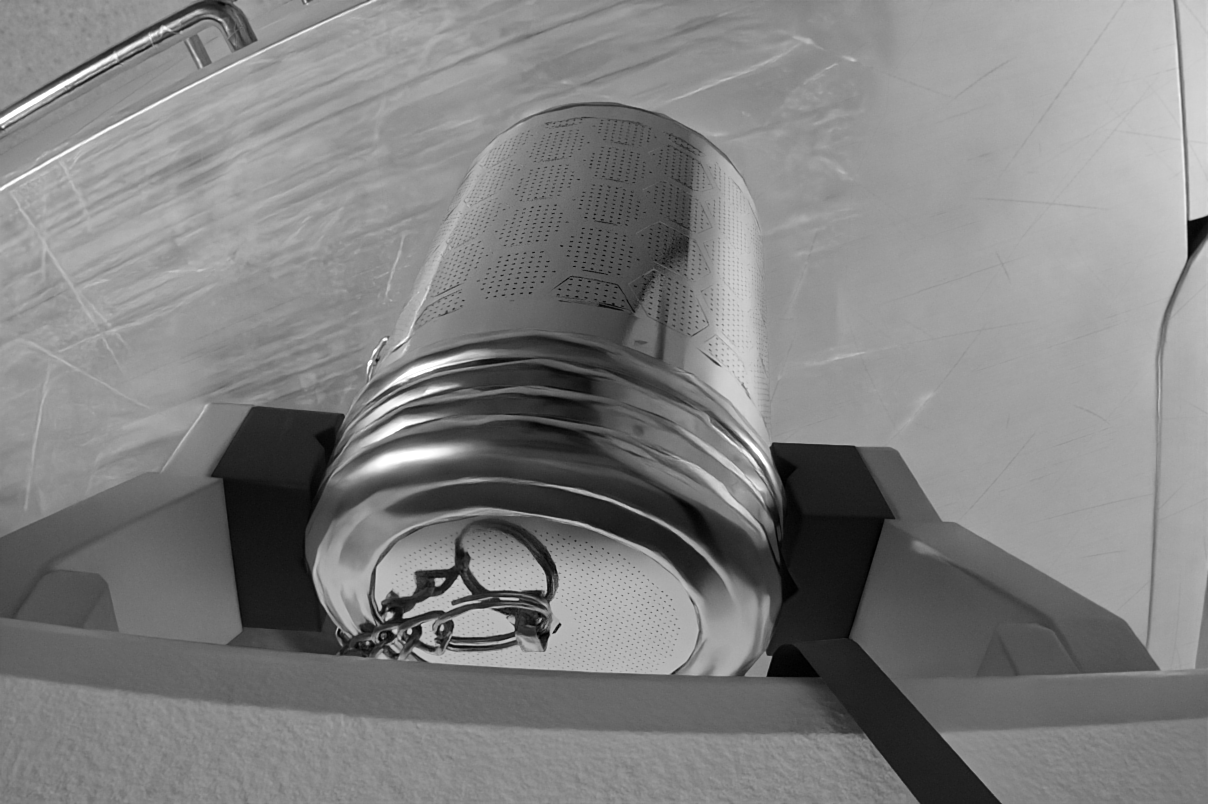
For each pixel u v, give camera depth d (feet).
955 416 0.848
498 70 0.656
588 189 0.302
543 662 0.274
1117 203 0.731
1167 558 0.973
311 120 0.668
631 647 0.264
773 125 0.688
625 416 0.226
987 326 0.795
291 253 0.728
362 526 0.239
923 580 0.273
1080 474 0.898
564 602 0.252
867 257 0.754
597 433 0.219
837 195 0.722
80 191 0.683
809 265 0.756
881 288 0.770
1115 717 0.167
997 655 0.226
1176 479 0.905
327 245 0.726
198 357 0.776
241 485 0.268
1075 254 0.757
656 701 0.166
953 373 0.821
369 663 0.168
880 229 0.740
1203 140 0.699
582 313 0.254
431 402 0.232
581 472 0.218
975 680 0.180
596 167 0.313
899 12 0.641
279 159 0.683
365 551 0.244
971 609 0.258
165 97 0.649
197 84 0.645
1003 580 0.253
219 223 0.709
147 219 0.702
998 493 0.905
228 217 0.706
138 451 0.828
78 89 0.919
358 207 0.709
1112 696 0.174
